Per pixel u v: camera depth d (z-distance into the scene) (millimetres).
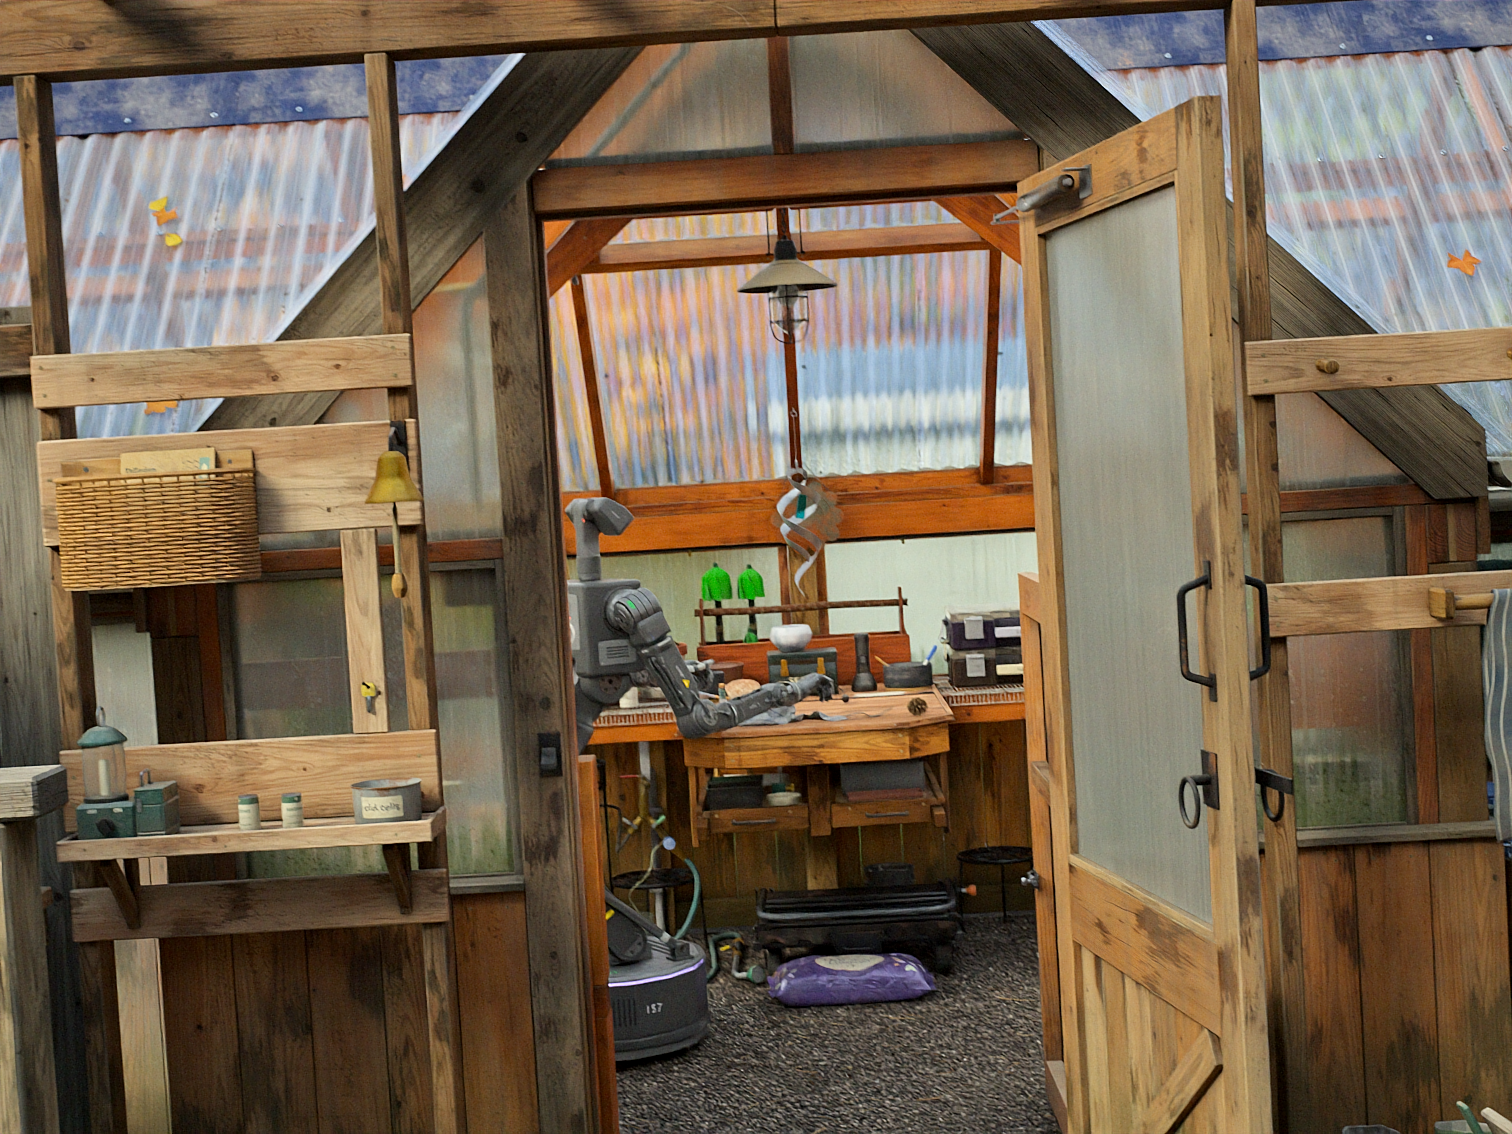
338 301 4004
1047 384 3894
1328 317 3977
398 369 3785
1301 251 3953
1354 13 5947
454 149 3989
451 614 4058
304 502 3798
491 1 3774
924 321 6805
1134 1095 3705
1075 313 3749
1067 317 3794
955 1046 5712
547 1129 4065
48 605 3904
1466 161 5528
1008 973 6490
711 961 6833
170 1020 4069
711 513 7205
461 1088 3927
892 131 4006
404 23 3778
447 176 3991
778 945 6458
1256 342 3760
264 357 3788
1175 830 3424
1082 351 3725
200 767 3821
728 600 7286
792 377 6817
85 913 3835
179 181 5750
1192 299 3152
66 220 5667
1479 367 3755
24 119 3796
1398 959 4027
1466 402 3965
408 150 5775
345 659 4064
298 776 3819
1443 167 5506
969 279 6675
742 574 7134
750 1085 5467
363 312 4005
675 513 7206
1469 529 4009
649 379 6937
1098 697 3763
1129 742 3616
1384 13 5942
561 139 3985
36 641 3907
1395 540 4012
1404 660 4022
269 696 4070
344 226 5581
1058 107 3968
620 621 5644
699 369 6916
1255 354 3760
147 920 3834
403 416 3807
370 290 4003
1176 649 3366
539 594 4022
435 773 3814
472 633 4058
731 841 7341
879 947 6429
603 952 4160
